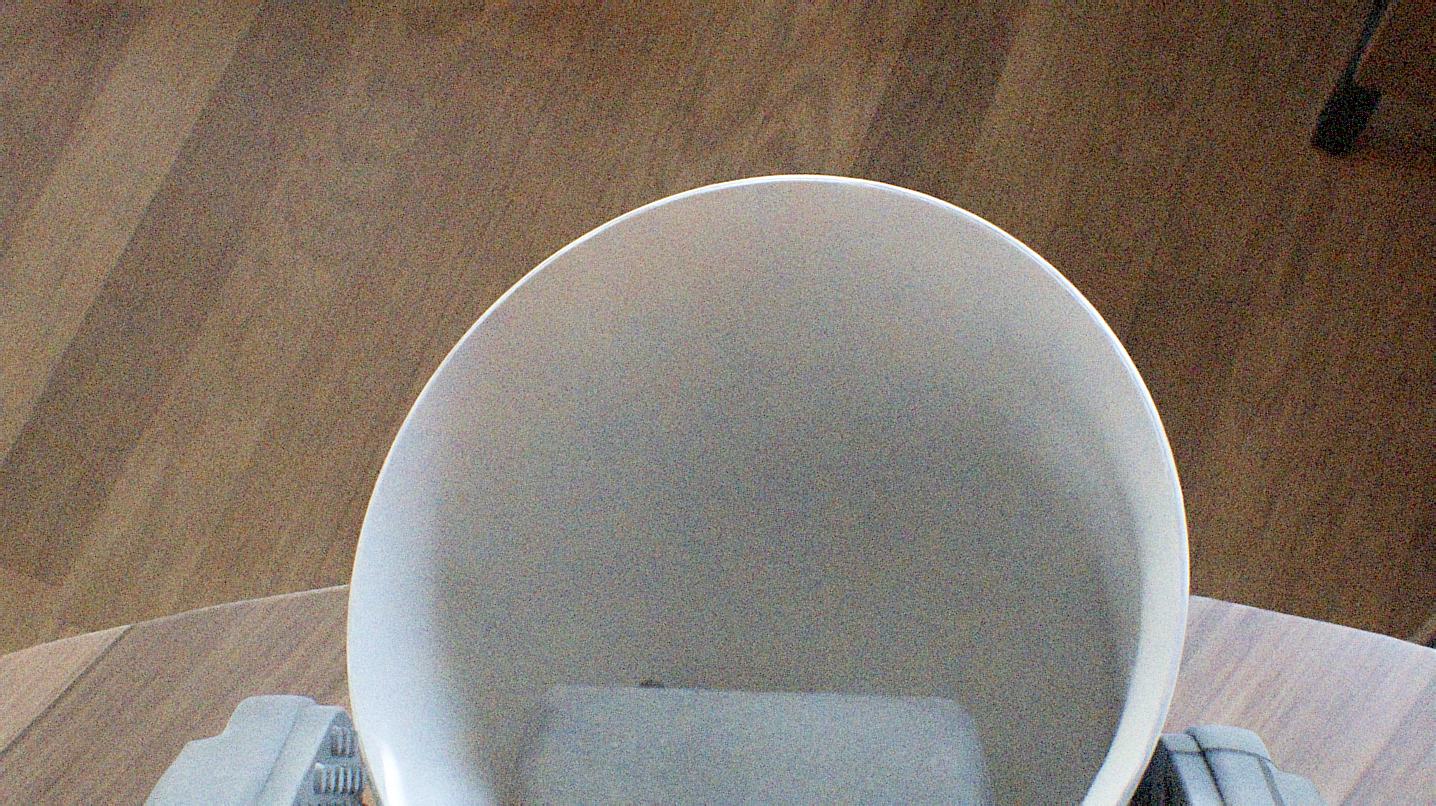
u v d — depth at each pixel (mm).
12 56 1430
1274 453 1364
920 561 289
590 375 257
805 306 255
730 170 1424
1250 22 1493
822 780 142
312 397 1344
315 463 1327
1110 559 257
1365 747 497
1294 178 1445
